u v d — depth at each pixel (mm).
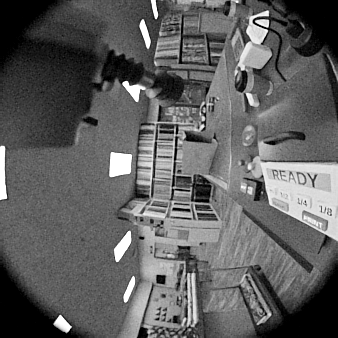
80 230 1608
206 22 351
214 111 944
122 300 2604
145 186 4307
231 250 1858
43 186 1009
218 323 576
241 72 228
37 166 927
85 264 1536
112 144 2679
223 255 2138
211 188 4055
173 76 70
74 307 885
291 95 95
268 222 234
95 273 1740
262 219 263
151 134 4275
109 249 2460
